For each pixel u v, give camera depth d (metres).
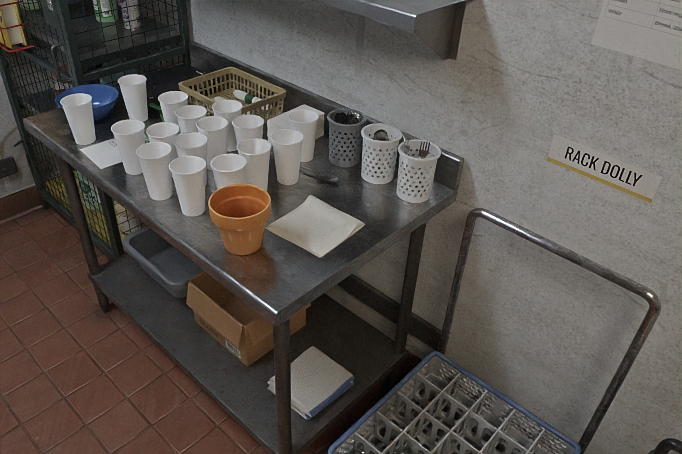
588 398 1.638
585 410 1.664
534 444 1.541
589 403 1.643
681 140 1.176
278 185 1.597
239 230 1.269
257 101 1.821
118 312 2.407
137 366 2.184
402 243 1.911
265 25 1.922
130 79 1.846
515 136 1.446
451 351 1.970
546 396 1.750
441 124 1.592
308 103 1.876
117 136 1.530
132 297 2.173
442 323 1.941
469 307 1.819
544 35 1.284
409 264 1.757
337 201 1.545
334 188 1.596
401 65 1.601
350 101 1.798
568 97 1.307
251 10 1.939
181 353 1.966
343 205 1.531
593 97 1.267
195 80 1.955
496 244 1.636
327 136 1.840
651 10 1.111
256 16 1.935
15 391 2.065
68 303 2.435
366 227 1.456
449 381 1.792
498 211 1.582
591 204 1.380
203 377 1.889
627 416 1.568
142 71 2.648
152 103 1.883
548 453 1.614
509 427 1.682
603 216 1.371
